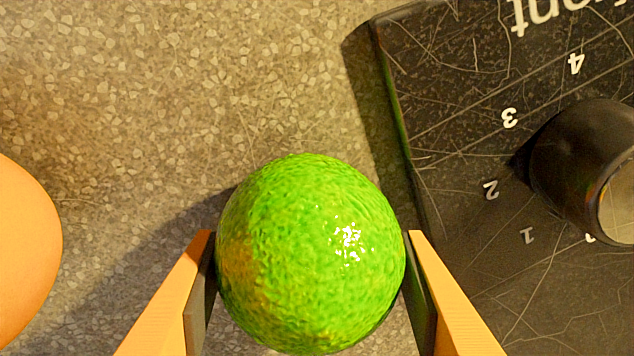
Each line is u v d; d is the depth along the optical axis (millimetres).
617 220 122
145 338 88
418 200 141
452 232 146
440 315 96
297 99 129
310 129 133
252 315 103
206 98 126
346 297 99
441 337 95
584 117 129
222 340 156
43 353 148
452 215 144
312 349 104
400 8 120
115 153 127
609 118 125
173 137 128
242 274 103
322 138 135
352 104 132
